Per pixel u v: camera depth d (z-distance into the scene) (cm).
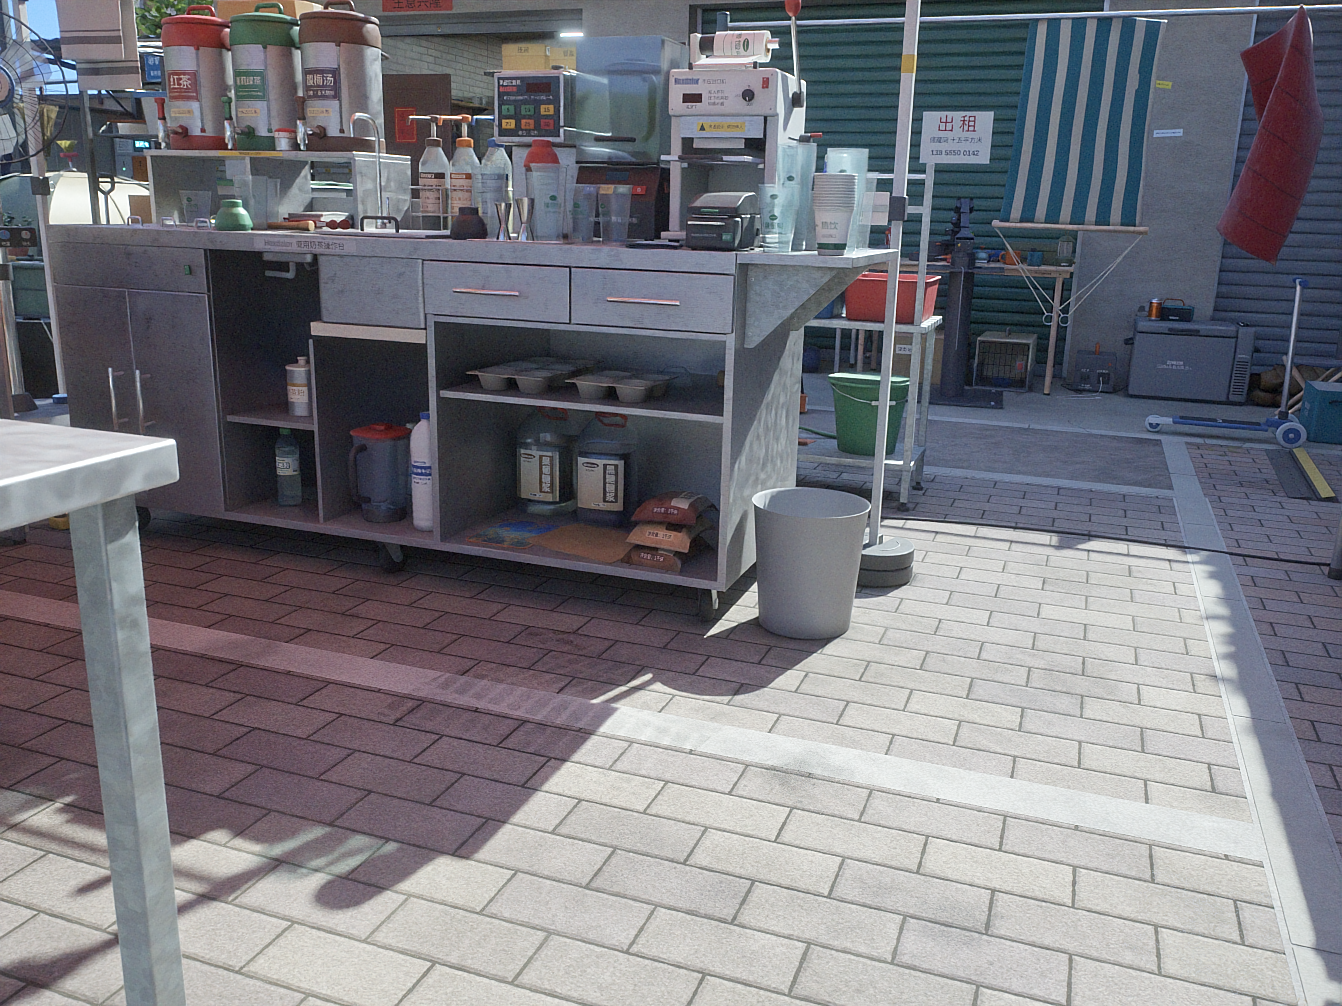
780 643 258.3
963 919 159.1
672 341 312.8
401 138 962.5
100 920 153.8
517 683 233.0
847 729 216.4
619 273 246.3
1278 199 469.0
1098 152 499.0
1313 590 305.7
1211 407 599.6
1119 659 254.3
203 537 325.9
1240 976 148.7
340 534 291.8
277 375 315.0
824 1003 141.5
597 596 285.9
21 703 217.9
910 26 271.0
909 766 202.5
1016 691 235.7
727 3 697.2
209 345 290.2
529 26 772.3
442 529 281.7
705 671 241.6
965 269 569.7
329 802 185.3
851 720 220.3
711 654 250.8
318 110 306.4
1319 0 604.8
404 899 160.2
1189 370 610.5
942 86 680.0
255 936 151.4
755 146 285.6
